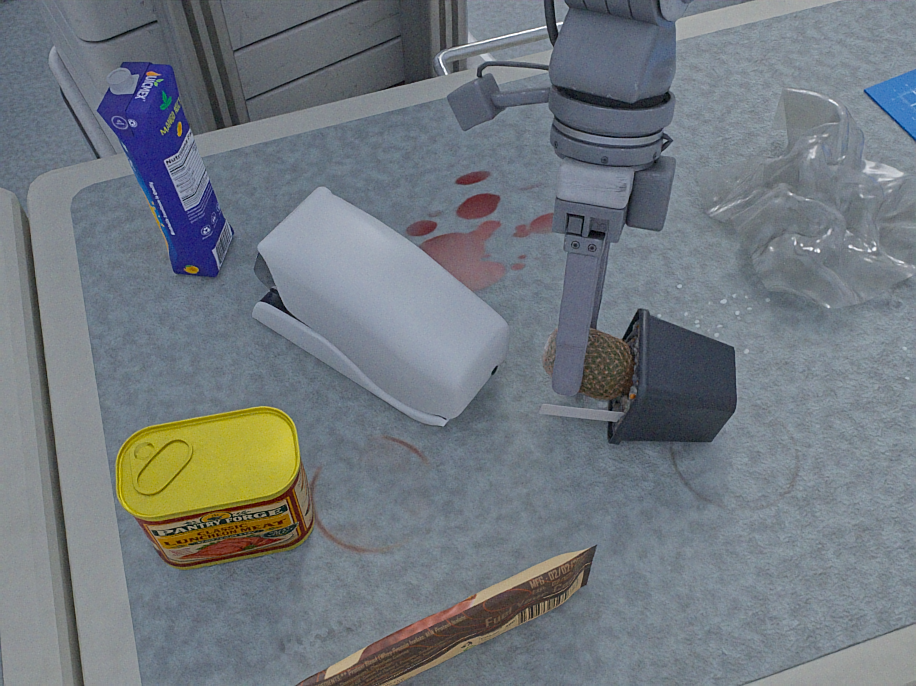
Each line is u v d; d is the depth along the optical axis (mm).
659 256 752
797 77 857
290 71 1318
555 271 746
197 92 1122
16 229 791
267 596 612
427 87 862
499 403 684
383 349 630
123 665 592
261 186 801
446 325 622
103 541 636
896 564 615
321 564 623
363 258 629
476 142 822
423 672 585
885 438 663
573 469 655
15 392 699
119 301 740
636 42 524
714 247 756
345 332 647
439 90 859
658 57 535
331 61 1344
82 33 1133
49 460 686
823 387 686
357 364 672
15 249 776
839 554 619
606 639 593
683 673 581
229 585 617
